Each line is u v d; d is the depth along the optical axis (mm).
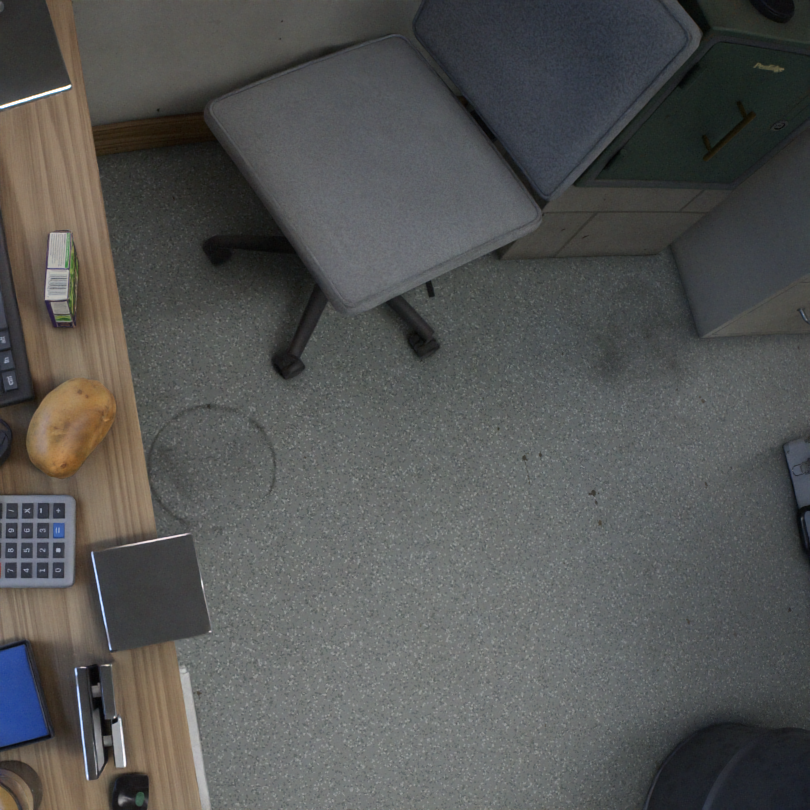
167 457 1585
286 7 1236
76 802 808
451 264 1153
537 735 1544
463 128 1154
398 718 1547
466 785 1537
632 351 1606
